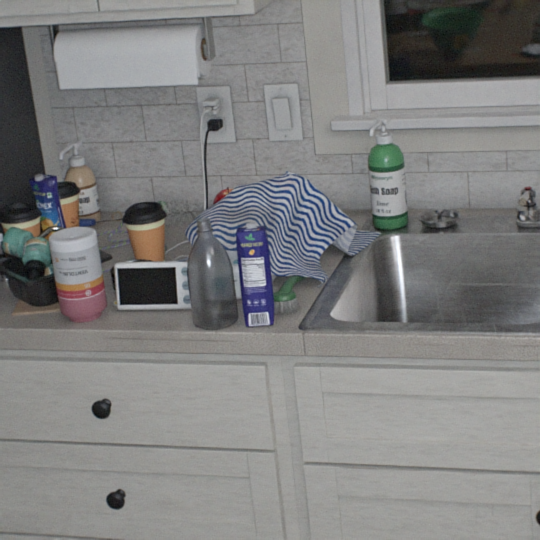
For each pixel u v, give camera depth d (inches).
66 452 97.52
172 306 94.33
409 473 90.77
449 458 89.66
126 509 98.27
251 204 95.76
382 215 105.02
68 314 93.90
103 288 94.36
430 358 87.03
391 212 104.77
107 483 97.91
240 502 95.48
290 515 95.36
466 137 106.80
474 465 89.35
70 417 96.37
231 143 111.85
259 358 91.64
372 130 101.80
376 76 108.22
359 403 90.34
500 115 104.10
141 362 93.43
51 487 99.35
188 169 113.68
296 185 97.92
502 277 103.19
